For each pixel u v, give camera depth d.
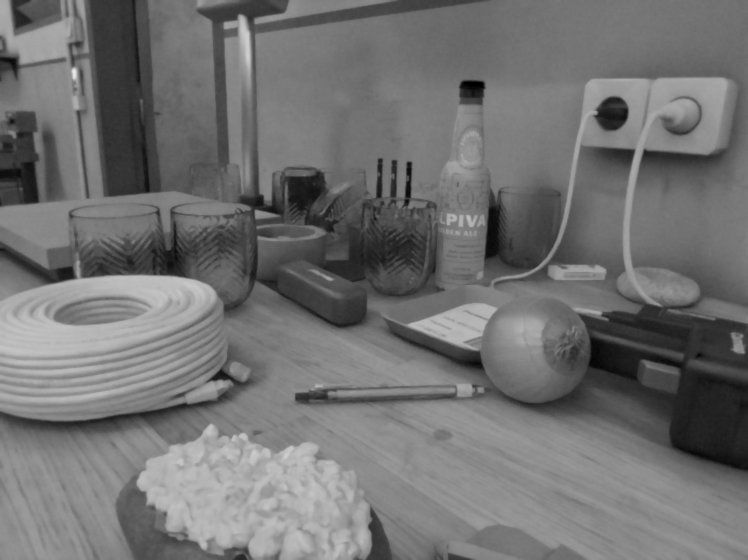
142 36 2.112
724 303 0.639
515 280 0.706
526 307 0.387
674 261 0.687
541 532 0.282
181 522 0.210
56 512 0.286
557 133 0.771
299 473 0.223
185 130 4.109
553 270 0.713
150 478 0.236
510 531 0.280
